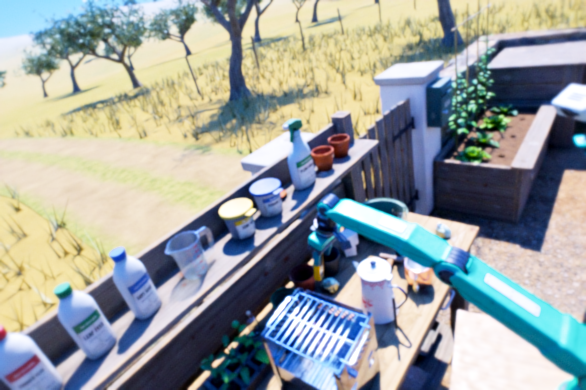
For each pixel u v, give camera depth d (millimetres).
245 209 1072
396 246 842
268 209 1178
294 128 1246
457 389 944
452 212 2959
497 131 3142
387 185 2461
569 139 3381
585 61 3030
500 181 2574
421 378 1486
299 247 1524
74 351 855
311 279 1291
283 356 1034
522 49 3823
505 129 3142
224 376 970
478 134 3016
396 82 2543
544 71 3250
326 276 1400
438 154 2905
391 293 1131
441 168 2824
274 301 1256
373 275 1094
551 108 3145
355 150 1530
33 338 801
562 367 704
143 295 873
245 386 1023
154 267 1007
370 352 936
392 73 2643
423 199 2910
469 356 1015
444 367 1555
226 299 1241
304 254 1561
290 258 1487
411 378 1478
